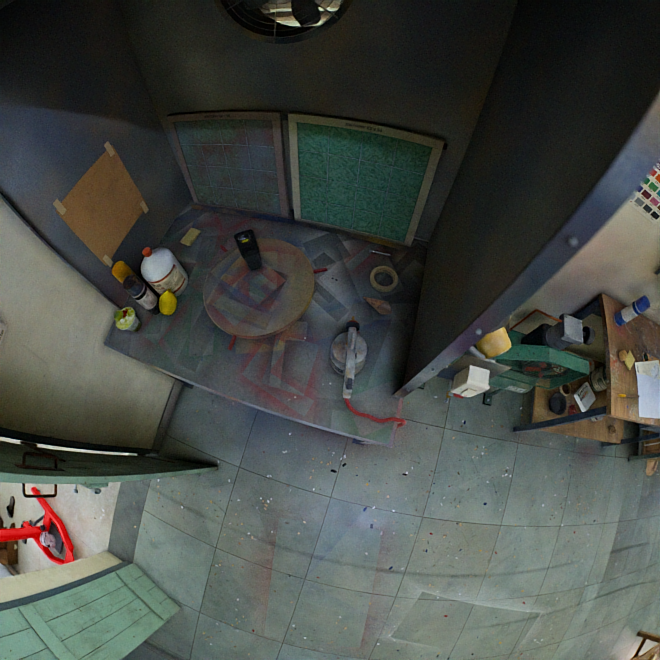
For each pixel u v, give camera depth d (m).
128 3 0.348
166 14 0.432
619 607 0.930
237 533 1.405
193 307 1.060
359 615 1.215
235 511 1.458
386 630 1.164
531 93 0.304
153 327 1.024
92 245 0.797
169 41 0.534
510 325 1.683
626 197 0.141
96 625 0.550
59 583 0.634
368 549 1.397
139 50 0.546
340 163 0.914
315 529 1.441
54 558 1.047
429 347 0.743
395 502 1.510
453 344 0.478
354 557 1.377
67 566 0.807
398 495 1.526
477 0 0.327
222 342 1.010
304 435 1.651
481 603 1.208
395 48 0.527
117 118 0.665
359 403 0.945
